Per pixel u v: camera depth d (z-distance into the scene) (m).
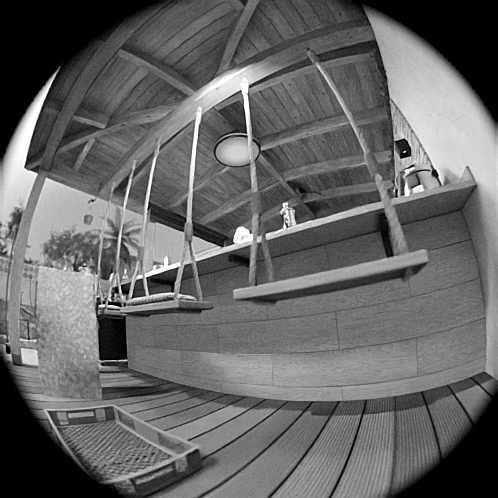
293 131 2.286
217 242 4.138
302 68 1.371
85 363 1.011
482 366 0.615
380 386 0.925
